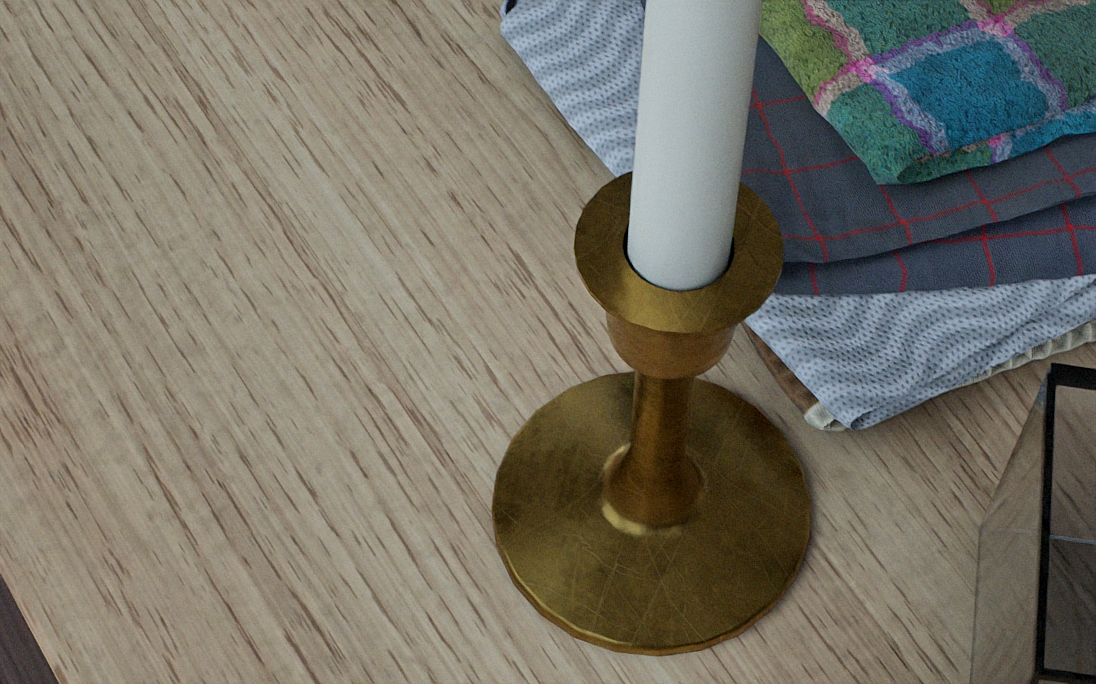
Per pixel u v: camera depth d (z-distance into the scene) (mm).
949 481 498
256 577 484
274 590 483
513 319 518
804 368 487
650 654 476
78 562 486
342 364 511
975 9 521
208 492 495
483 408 506
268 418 504
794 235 498
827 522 493
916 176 507
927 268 505
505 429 503
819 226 504
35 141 543
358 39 559
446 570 486
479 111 548
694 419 495
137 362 511
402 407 506
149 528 490
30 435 501
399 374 510
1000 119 506
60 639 477
